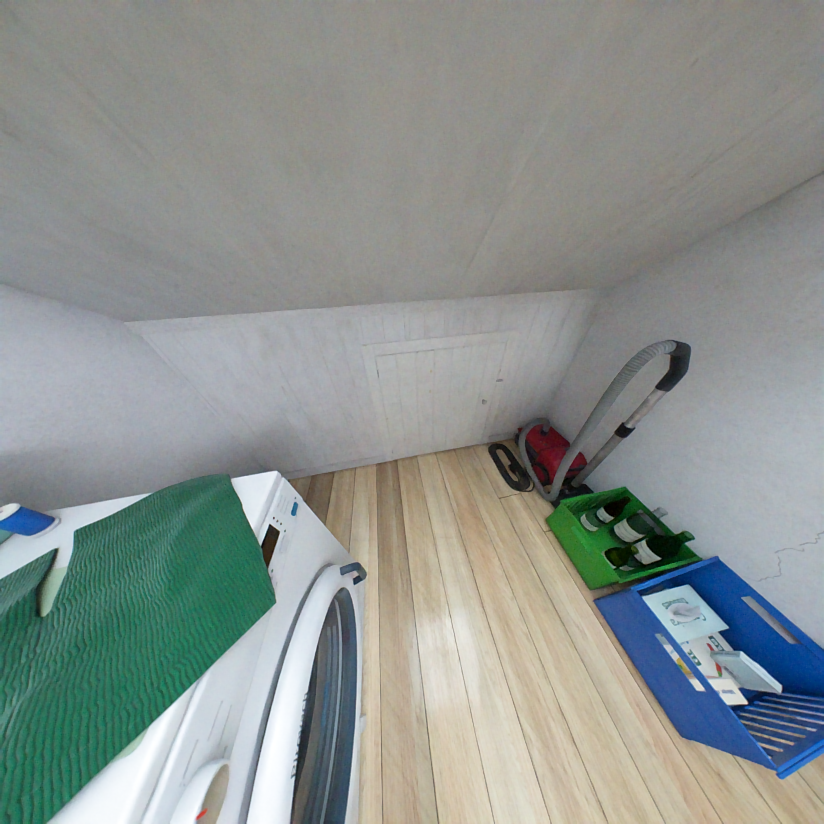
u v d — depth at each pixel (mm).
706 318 654
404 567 901
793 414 533
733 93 299
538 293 844
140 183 304
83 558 259
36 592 236
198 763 186
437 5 200
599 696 630
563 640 721
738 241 577
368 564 914
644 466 879
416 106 266
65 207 320
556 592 822
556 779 534
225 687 219
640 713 606
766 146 384
